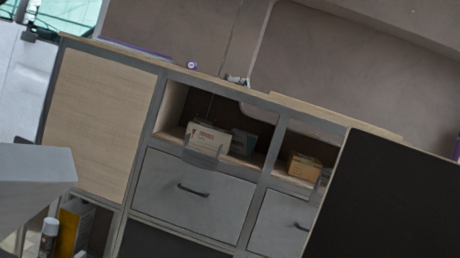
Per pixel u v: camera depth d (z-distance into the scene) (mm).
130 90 1432
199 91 1794
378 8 1639
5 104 2907
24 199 424
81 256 387
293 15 1876
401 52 1831
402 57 1832
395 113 1856
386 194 344
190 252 1463
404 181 340
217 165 1412
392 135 1377
